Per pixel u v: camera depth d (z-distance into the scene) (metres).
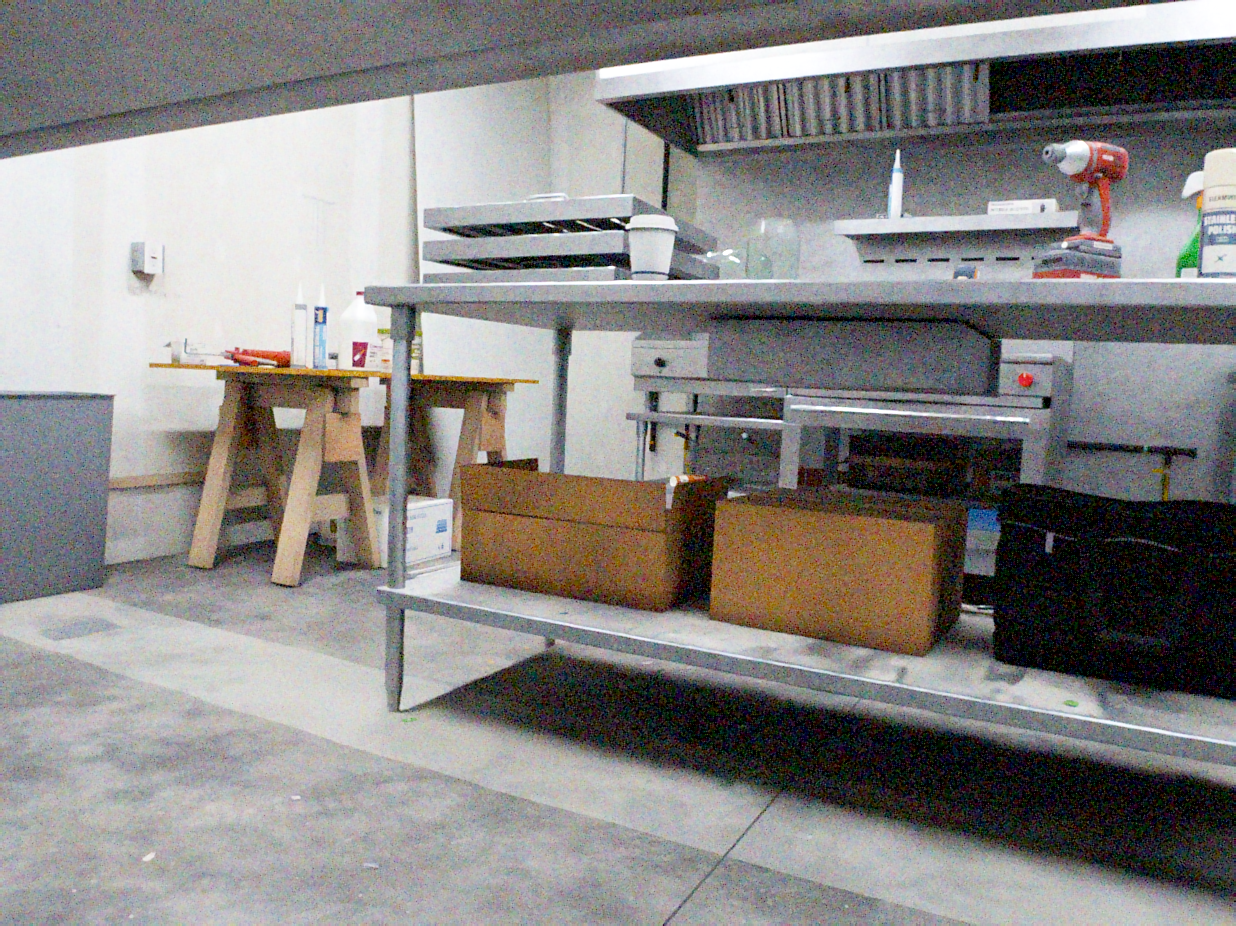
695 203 5.155
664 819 1.562
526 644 2.577
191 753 1.725
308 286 4.048
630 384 5.405
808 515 1.724
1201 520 1.443
